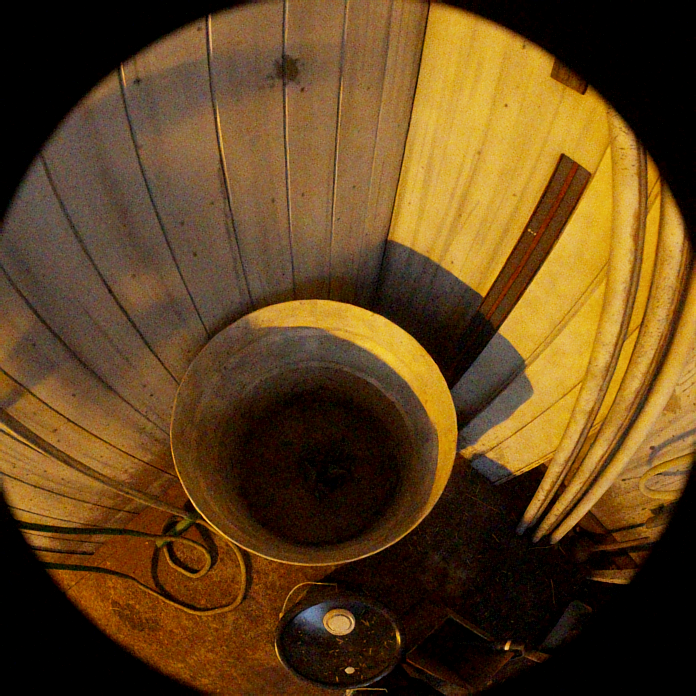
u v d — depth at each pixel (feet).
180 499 3.300
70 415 1.555
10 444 1.146
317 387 3.669
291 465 3.609
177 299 1.802
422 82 1.731
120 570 2.692
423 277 3.233
